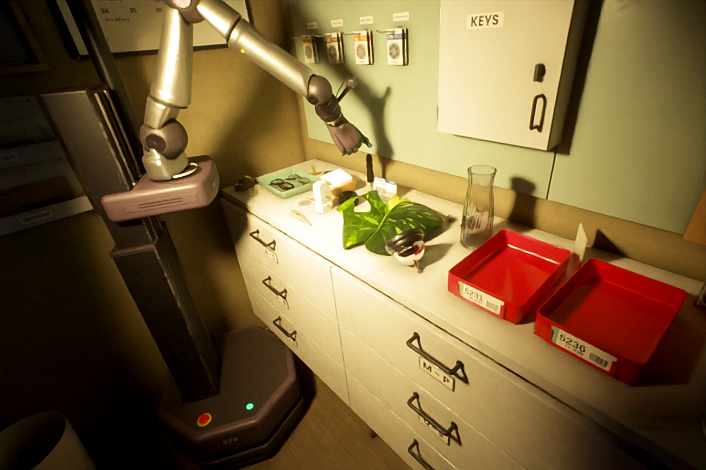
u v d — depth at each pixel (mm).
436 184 1194
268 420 1289
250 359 1482
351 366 1095
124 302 1386
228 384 1382
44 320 1231
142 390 1556
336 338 1096
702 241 694
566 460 590
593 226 875
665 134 690
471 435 764
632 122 720
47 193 1117
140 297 1088
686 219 718
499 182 994
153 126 915
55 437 1341
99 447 1467
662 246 785
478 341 662
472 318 706
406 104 1127
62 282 1229
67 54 1055
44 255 1172
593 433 529
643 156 729
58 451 1180
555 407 567
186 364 1252
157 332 1161
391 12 1035
